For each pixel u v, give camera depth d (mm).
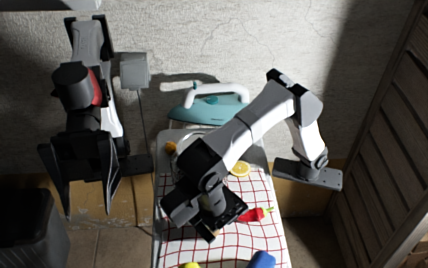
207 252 909
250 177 1069
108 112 935
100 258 1805
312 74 1282
